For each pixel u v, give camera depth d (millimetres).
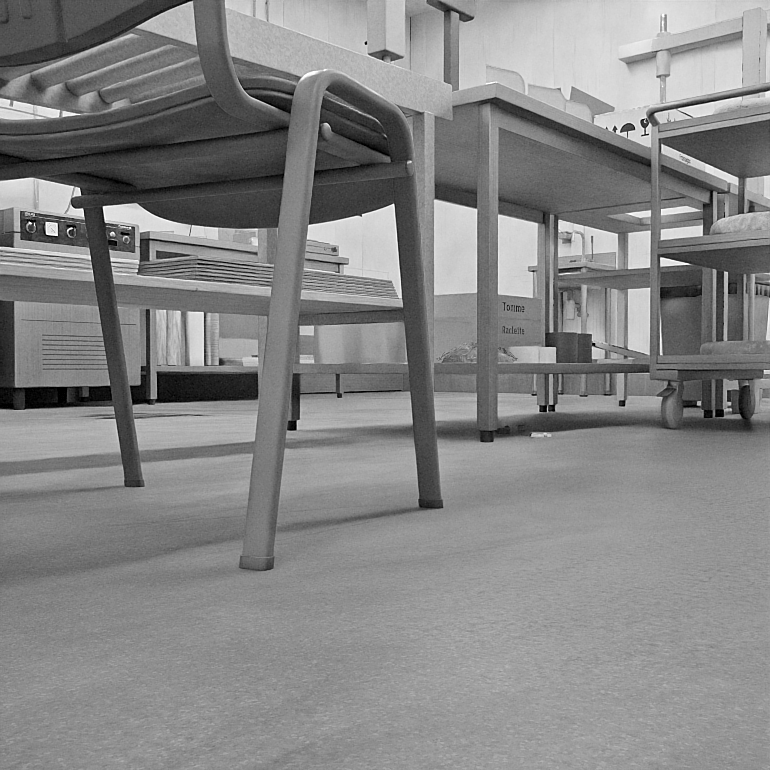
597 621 675
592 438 2438
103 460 1861
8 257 1533
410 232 1147
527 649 608
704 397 3437
